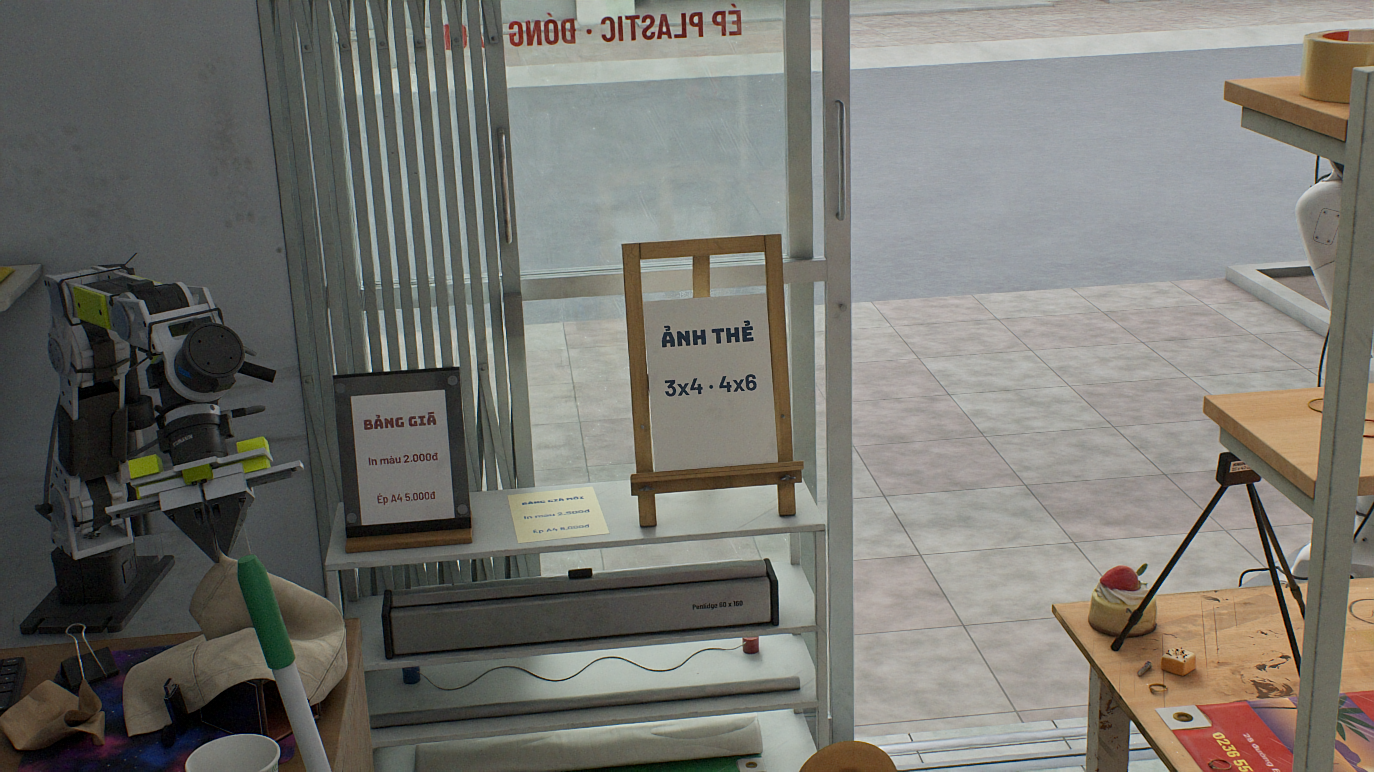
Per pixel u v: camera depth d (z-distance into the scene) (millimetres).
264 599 1452
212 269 2797
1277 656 1893
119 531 2163
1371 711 1771
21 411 2834
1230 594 2045
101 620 2089
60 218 2743
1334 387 1344
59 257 2763
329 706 1760
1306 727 1438
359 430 2662
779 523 2706
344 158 2771
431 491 2688
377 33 2703
